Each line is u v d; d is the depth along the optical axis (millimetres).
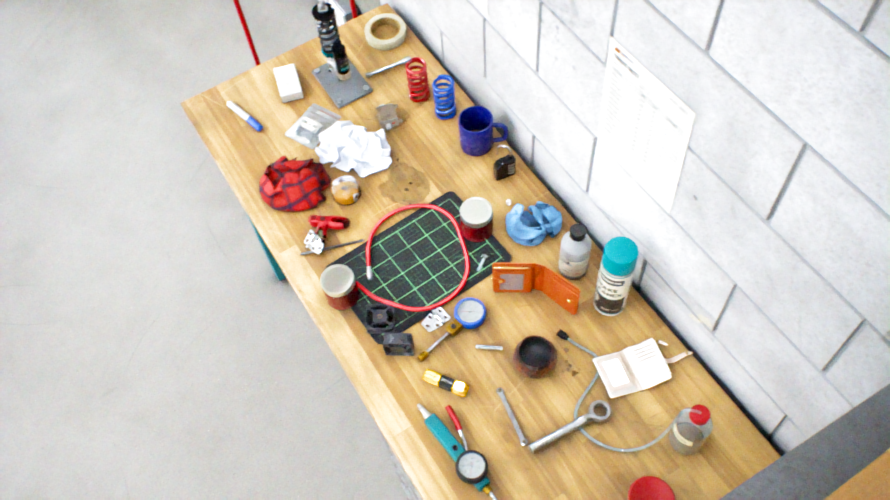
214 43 3579
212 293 2977
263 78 2252
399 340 1779
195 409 2766
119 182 3248
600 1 1448
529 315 1853
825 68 1077
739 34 1185
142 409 2779
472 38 2005
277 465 2653
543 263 1915
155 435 2731
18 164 3325
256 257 3039
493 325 1847
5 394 2840
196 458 2684
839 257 1237
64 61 3584
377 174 2071
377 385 1796
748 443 1683
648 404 1736
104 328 2938
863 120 1066
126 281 3026
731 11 1176
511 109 2020
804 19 1067
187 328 2915
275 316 2915
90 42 3629
